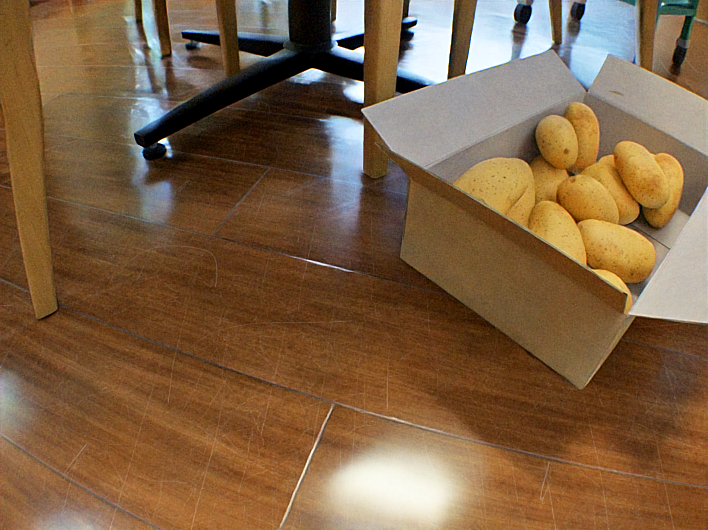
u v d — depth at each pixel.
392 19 0.501
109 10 1.465
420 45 1.080
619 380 0.432
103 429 0.382
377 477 0.368
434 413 0.410
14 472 0.341
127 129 0.763
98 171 0.670
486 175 0.461
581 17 1.473
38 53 1.159
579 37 1.290
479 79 0.570
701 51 1.483
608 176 0.589
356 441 0.390
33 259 0.423
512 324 0.457
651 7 0.729
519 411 0.411
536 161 0.614
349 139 0.732
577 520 0.336
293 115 0.788
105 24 1.313
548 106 0.612
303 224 0.584
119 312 0.478
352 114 0.794
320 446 0.386
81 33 1.264
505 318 0.461
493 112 0.557
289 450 0.382
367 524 0.340
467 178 0.471
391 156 0.415
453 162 0.513
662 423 0.395
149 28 1.224
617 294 0.302
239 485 0.358
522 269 0.416
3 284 0.499
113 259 0.534
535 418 0.405
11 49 0.304
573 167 0.661
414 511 0.347
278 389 0.423
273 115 0.788
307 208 0.606
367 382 0.431
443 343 0.464
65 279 0.509
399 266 0.537
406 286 0.516
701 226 0.423
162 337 0.458
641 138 0.640
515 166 0.463
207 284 0.510
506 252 0.421
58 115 0.824
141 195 0.624
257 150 0.705
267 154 0.697
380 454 0.382
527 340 0.451
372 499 0.354
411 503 0.352
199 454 0.374
